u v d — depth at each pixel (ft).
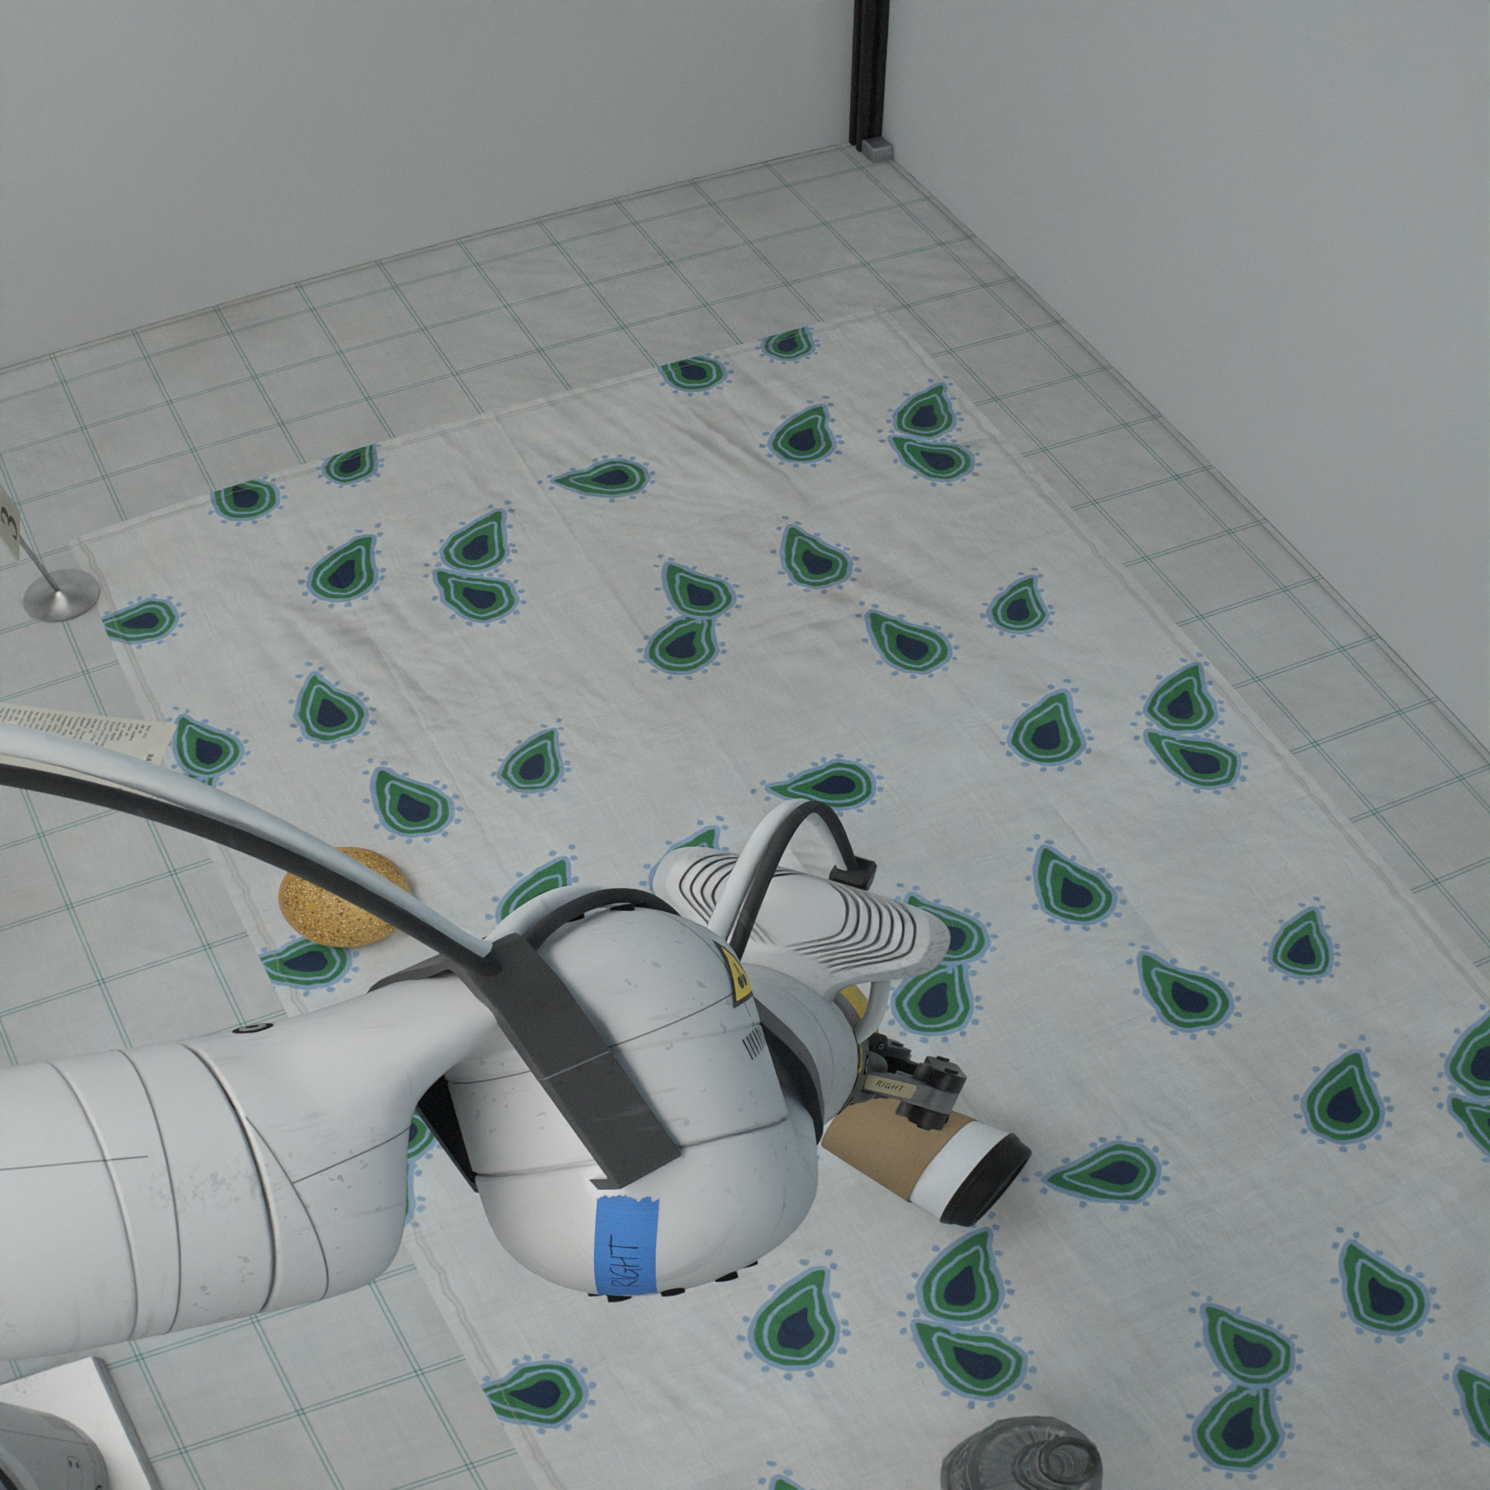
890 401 4.264
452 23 3.977
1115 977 3.385
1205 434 4.099
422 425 4.240
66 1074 1.109
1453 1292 3.007
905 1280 3.049
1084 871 3.520
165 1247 1.052
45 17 3.517
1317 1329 2.977
